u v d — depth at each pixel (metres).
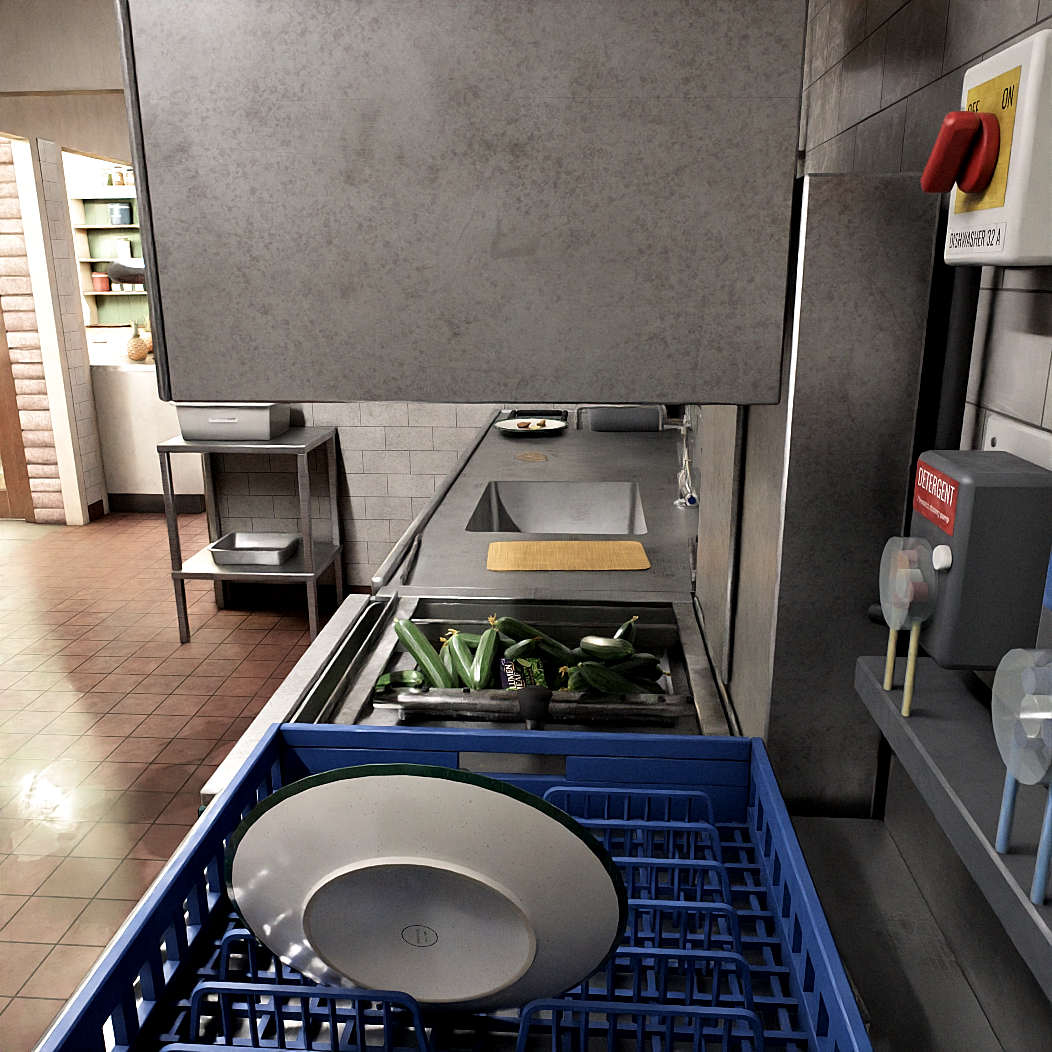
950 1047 0.659
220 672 3.327
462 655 1.405
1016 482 0.626
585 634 1.579
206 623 3.793
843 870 0.854
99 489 5.440
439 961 0.598
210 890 0.783
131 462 5.473
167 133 0.827
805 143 1.471
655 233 0.821
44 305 4.946
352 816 0.540
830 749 0.940
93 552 4.767
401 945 0.591
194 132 0.826
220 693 3.161
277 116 0.817
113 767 2.691
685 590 1.605
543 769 1.221
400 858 0.543
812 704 0.928
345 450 3.781
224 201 0.840
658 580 1.657
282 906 0.586
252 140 0.824
